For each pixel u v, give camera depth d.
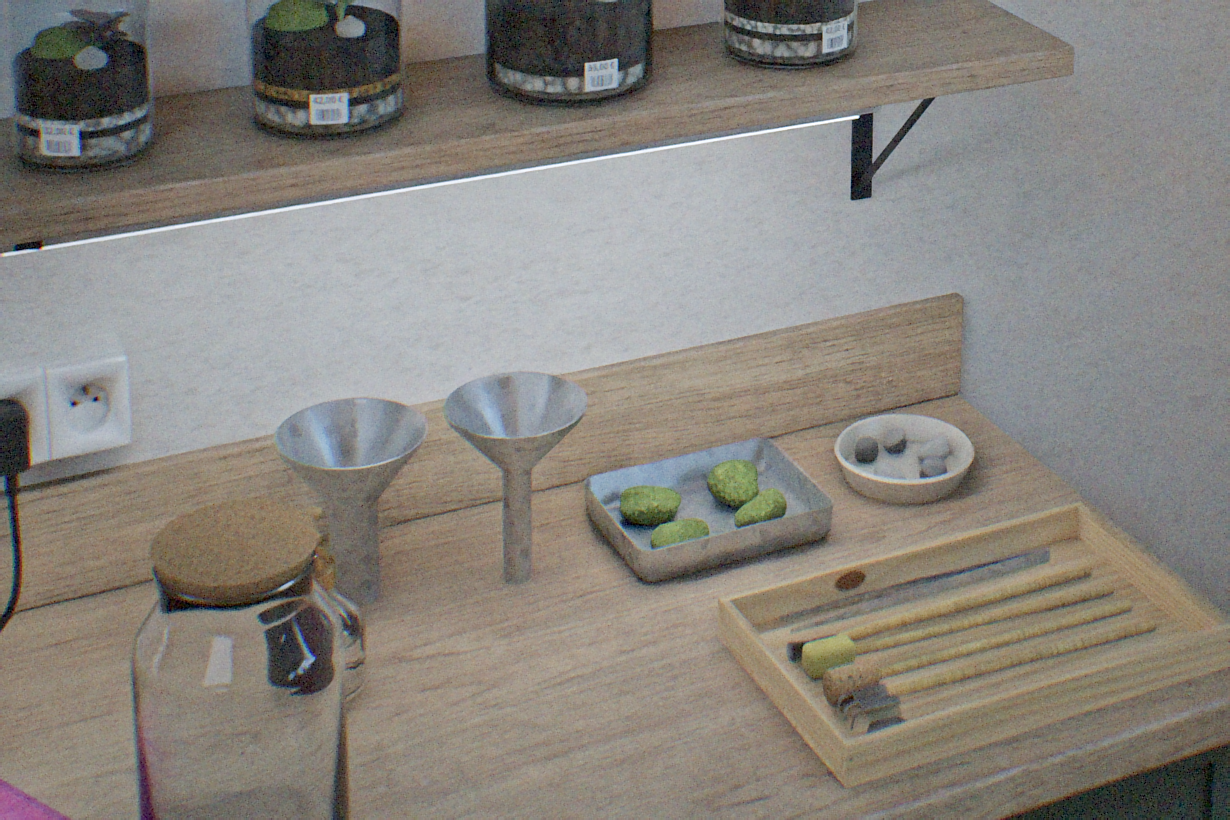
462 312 2.226
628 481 2.263
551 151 2.006
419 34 2.149
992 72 2.217
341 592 2.081
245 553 1.672
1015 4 2.472
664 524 2.182
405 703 1.946
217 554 1.669
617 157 2.275
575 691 1.970
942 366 2.497
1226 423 2.741
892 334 2.457
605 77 2.045
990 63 2.214
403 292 2.192
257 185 1.883
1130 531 2.700
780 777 1.868
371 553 2.081
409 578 2.129
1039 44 2.261
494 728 1.917
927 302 2.475
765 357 2.384
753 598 2.059
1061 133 2.536
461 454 2.236
